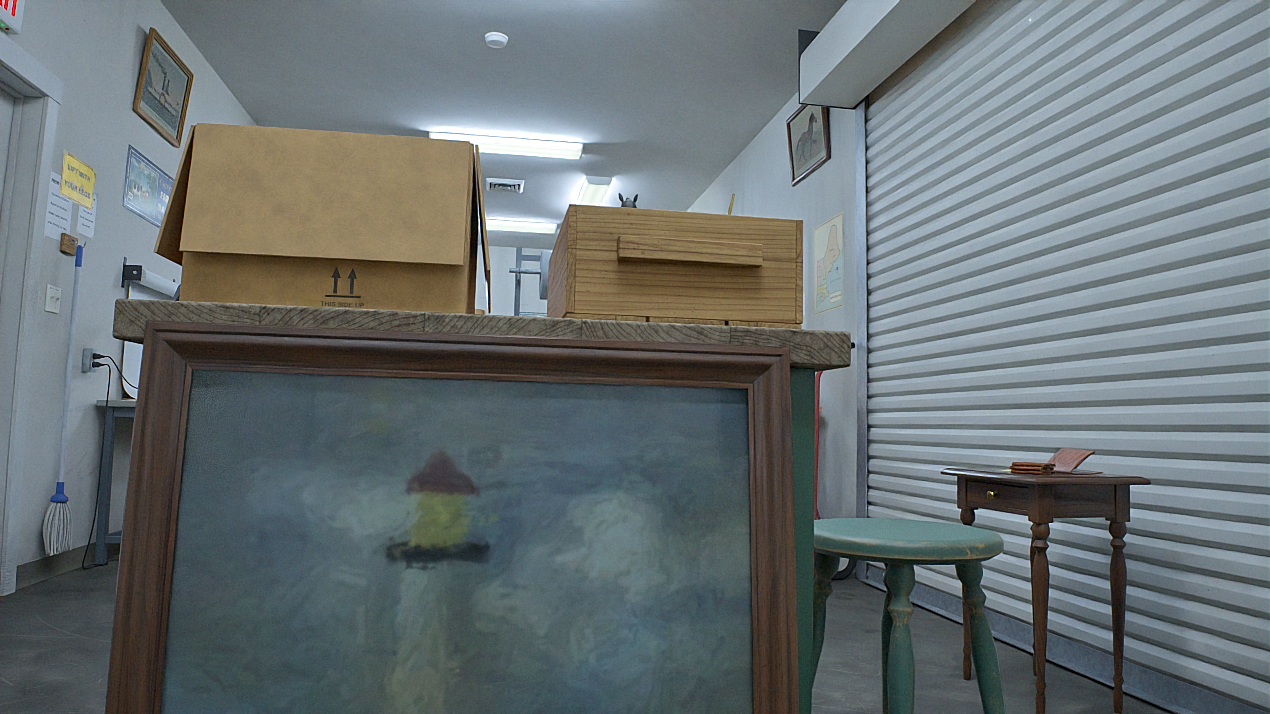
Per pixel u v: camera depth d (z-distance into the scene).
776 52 4.813
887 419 3.841
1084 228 2.563
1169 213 2.231
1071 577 2.557
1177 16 2.199
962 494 2.440
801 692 0.876
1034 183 2.821
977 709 2.136
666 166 7.027
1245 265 1.973
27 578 3.238
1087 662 2.451
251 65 5.122
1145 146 2.329
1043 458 2.722
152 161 4.335
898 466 3.716
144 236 4.285
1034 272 2.807
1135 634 2.275
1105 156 2.477
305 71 5.210
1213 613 2.022
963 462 3.197
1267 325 1.906
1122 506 2.131
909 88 3.772
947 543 1.102
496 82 5.349
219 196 0.806
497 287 10.374
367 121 6.095
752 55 4.863
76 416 3.630
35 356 3.269
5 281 3.139
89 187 3.656
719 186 7.232
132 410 3.835
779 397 0.840
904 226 3.748
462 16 4.465
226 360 0.763
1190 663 2.084
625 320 0.879
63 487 3.396
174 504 0.730
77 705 1.952
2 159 3.137
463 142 0.861
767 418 0.839
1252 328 1.947
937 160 3.476
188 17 4.485
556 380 0.813
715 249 0.886
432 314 0.816
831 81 3.959
